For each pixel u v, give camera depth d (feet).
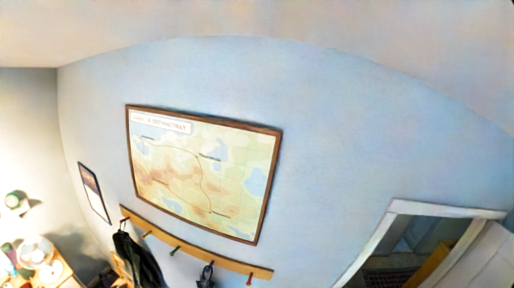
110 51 1.527
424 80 0.873
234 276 2.006
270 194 1.501
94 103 1.823
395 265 6.067
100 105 1.789
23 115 1.463
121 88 1.609
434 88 0.903
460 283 0.958
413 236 7.315
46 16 0.357
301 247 1.599
